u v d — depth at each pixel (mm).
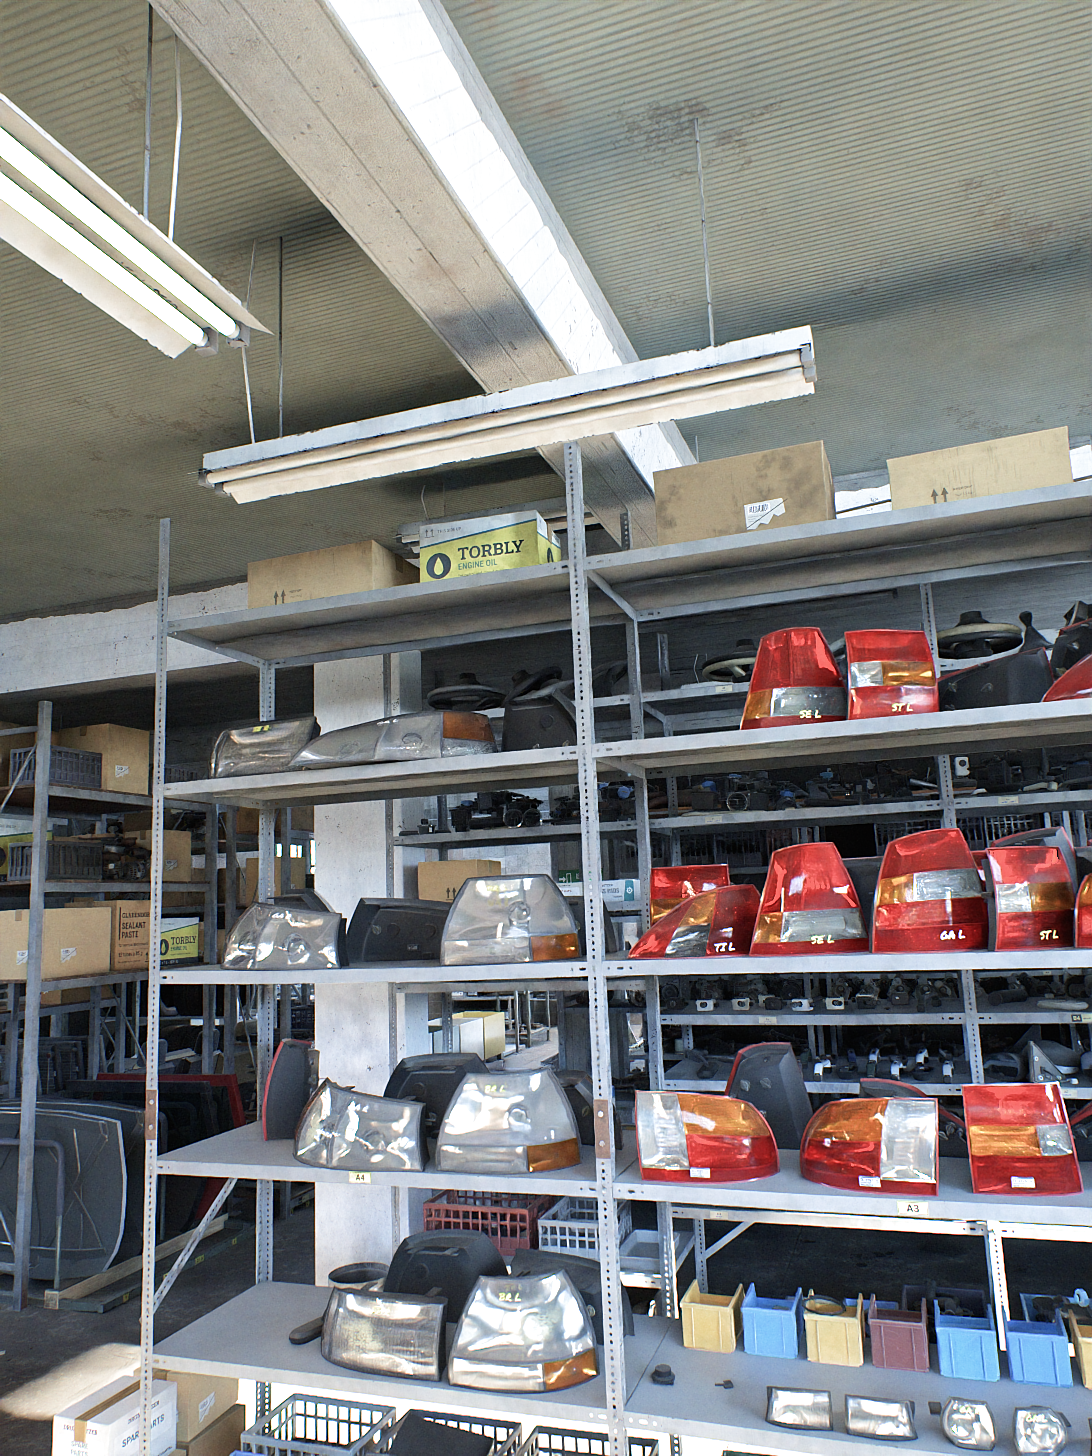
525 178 2429
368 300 3029
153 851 3360
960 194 2680
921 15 2100
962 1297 4158
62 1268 5533
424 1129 3073
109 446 3925
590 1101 3079
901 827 7959
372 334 3219
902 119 2394
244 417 3738
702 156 2484
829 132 2425
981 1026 7996
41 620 6061
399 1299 2946
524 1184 2804
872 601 5793
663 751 2857
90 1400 3279
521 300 2346
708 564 3120
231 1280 5642
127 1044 11854
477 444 2507
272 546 5175
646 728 8522
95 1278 5567
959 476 2823
